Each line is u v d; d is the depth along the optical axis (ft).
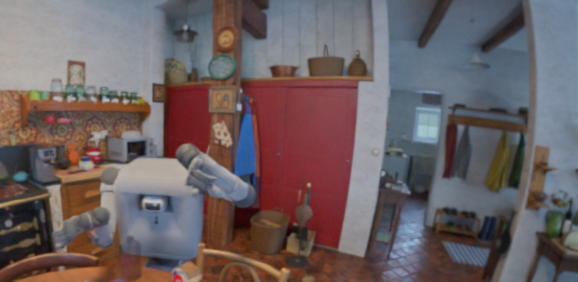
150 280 3.288
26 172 7.177
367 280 6.751
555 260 2.471
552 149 3.014
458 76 8.544
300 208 7.583
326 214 8.974
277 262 8.182
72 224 2.691
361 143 7.850
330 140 8.586
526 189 3.626
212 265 8.094
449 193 9.472
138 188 3.782
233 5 7.800
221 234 9.306
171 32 13.395
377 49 7.040
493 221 7.477
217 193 3.696
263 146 10.130
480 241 7.814
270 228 8.351
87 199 7.414
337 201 8.675
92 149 8.801
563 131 2.720
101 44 9.015
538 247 3.227
